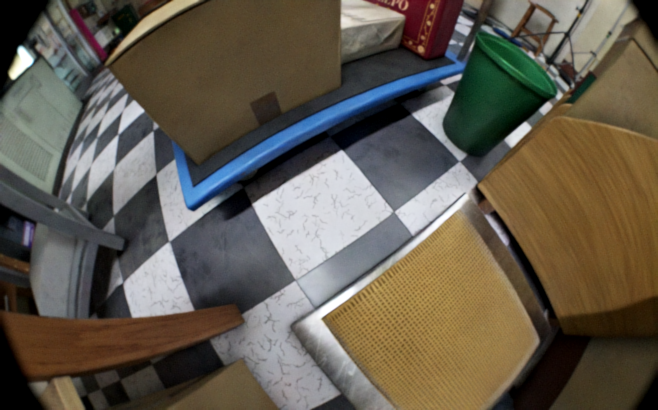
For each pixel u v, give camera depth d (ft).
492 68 0.830
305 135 1.113
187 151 0.880
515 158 0.904
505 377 0.693
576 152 0.525
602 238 0.489
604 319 0.456
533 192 0.884
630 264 0.295
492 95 0.961
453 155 1.562
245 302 1.168
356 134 1.615
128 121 1.874
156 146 1.639
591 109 0.385
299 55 0.837
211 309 0.878
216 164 1.010
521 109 0.893
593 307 0.566
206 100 0.737
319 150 1.557
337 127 1.640
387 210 1.389
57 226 0.490
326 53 0.910
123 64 0.332
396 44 1.387
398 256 0.999
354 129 1.634
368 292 0.912
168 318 0.556
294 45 0.770
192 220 1.355
